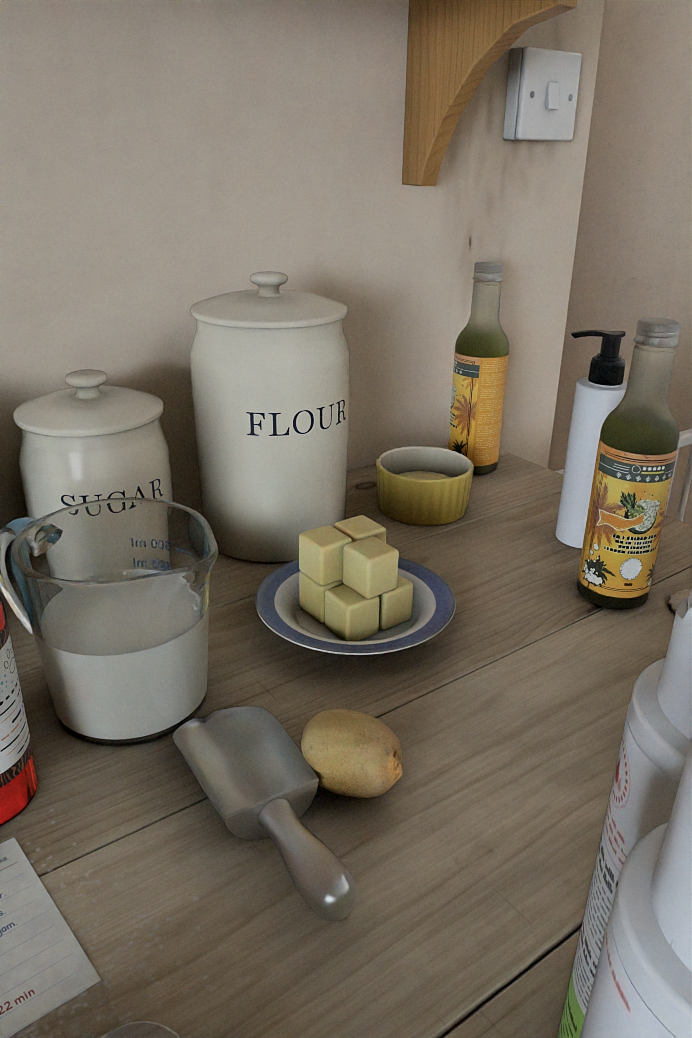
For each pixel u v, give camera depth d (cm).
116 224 64.0
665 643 57.4
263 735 46.0
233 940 35.4
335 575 56.8
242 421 61.7
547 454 108.5
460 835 41.1
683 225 168.4
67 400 57.7
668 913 15.7
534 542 71.7
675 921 15.5
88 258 63.7
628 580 60.0
